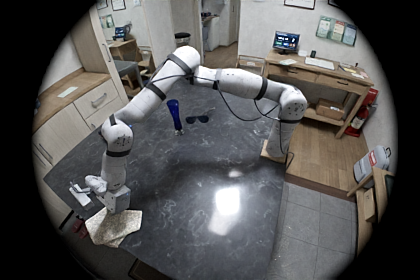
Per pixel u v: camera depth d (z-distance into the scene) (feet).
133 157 2.664
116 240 1.748
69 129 3.537
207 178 2.363
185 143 2.871
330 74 4.816
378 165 3.965
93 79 3.977
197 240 1.787
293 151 5.833
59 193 2.156
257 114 3.436
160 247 1.728
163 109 3.632
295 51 5.906
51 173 2.411
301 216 4.194
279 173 2.399
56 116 3.154
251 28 5.977
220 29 14.057
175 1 9.025
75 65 4.184
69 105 3.385
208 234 1.832
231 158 2.616
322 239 3.729
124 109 1.450
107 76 4.081
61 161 2.603
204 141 2.898
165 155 2.684
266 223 1.902
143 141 2.926
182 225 1.907
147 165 2.545
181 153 2.709
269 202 2.089
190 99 3.908
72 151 2.774
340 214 4.139
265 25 5.707
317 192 4.666
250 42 6.367
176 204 2.095
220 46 15.172
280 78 6.888
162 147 2.813
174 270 1.566
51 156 3.150
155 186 2.283
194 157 2.644
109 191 1.542
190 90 4.223
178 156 2.665
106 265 3.356
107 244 1.757
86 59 4.126
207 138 2.951
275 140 2.331
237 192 2.201
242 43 6.520
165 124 3.255
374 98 5.491
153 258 1.644
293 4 4.823
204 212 2.018
